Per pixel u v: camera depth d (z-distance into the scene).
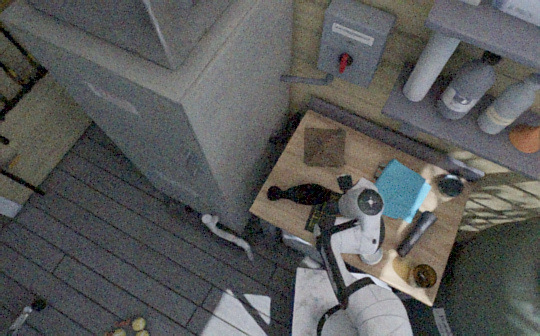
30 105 1.969
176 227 2.174
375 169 1.395
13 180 2.079
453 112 0.943
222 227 2.169
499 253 1.023
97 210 2.216
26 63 1.847
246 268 2.078
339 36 1.000
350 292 0.787
